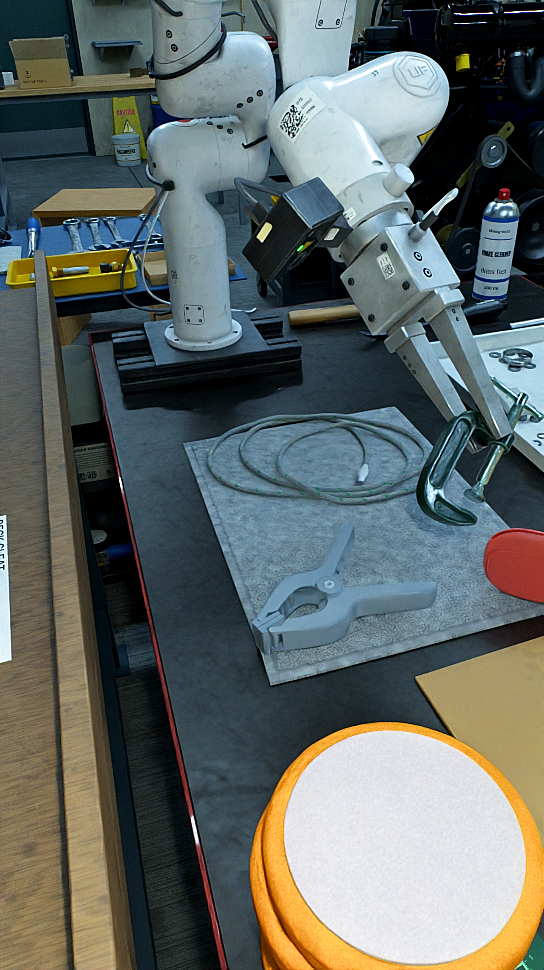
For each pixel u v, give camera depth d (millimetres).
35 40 4042
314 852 371
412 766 410
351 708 599
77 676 431
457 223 2111
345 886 356
